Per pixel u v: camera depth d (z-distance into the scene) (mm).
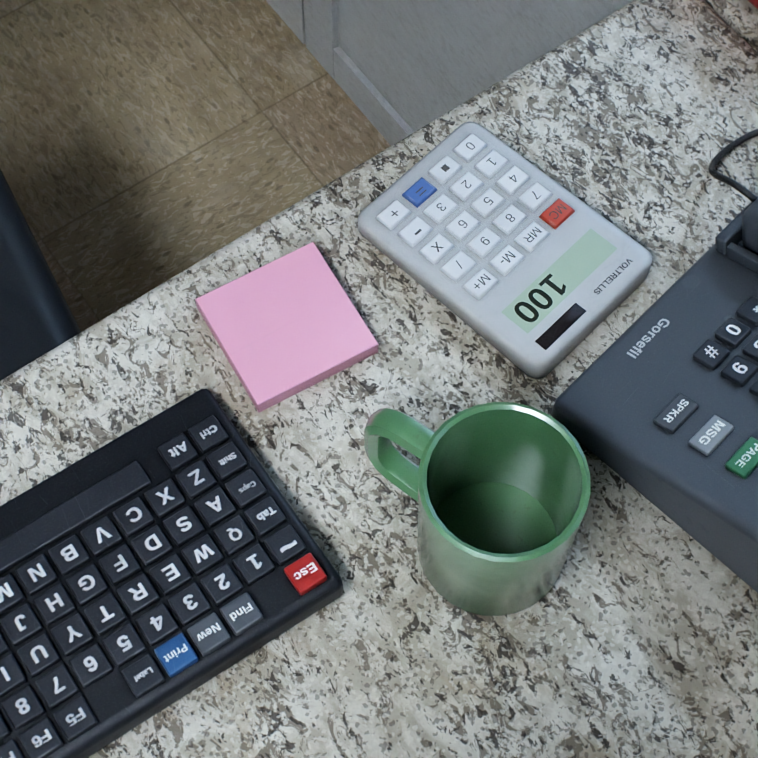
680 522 810
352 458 841
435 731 776
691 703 783
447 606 805
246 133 1844
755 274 854
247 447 827
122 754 771
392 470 804
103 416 851
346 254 896
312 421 850
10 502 816
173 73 1882
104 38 1904
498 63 1385
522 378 862
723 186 916
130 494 812
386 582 810
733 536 774
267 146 1836
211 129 1846
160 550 795
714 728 777
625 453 805
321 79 1878
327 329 863
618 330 875
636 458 800
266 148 1835
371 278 889
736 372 812
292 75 1881
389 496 831
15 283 1230
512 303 861
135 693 758
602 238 879
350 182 917
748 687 786
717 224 905
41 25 1913
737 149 928
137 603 781
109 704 759
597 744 774
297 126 1848
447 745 773
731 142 924
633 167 922
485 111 939
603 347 870
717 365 820
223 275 890
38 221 1790
